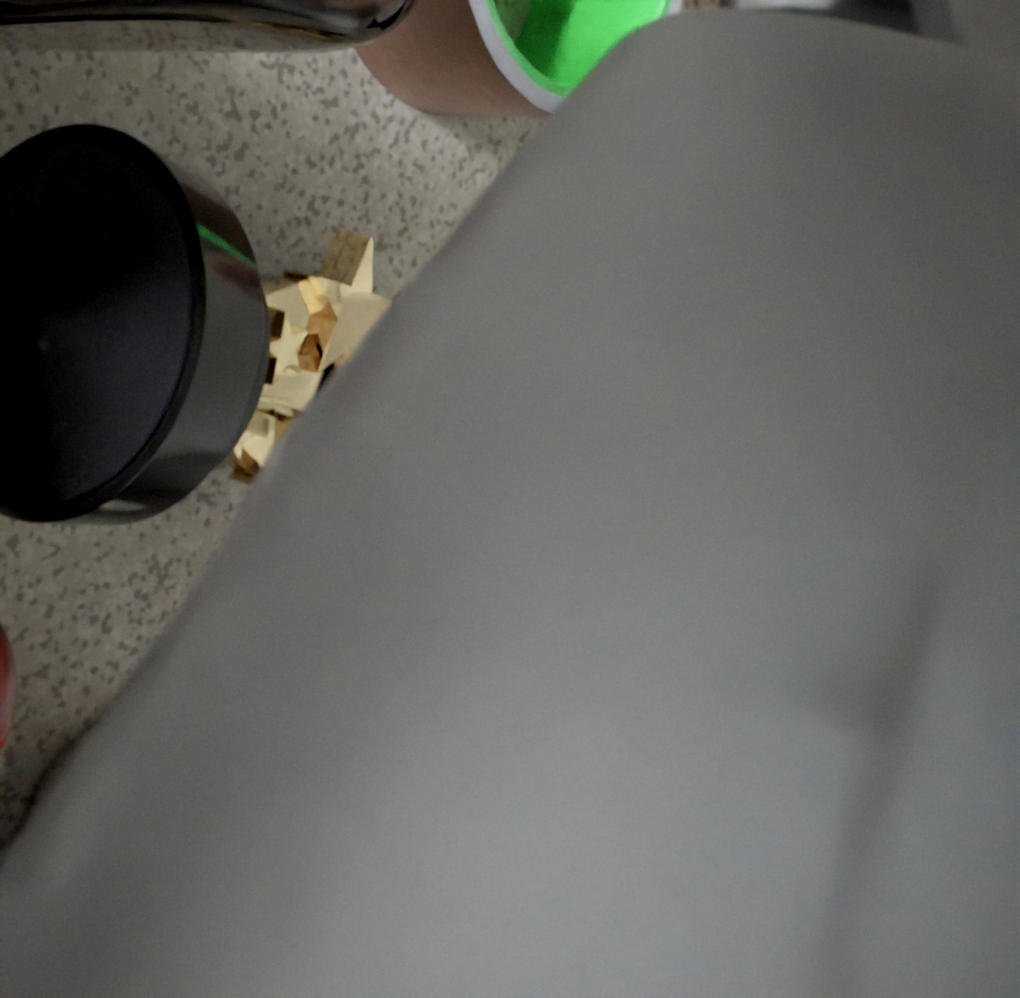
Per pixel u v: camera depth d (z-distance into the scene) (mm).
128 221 276
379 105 386
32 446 282
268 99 359
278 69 360
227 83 350
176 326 268
